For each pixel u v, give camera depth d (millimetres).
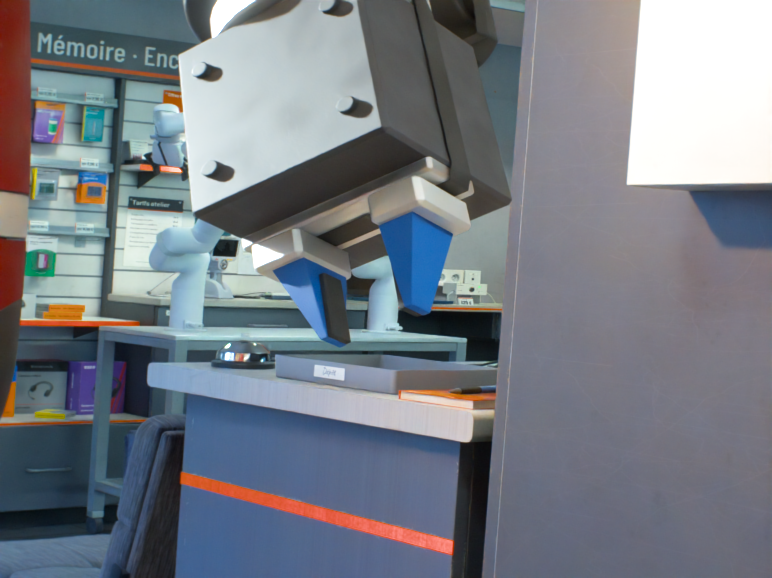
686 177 1320
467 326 6160
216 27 468
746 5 1277
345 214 430
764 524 1340
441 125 430
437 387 1837
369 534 1794
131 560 2280
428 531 1713
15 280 879
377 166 417
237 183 426
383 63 420
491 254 6451
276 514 1939
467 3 504
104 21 5354
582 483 1508
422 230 413
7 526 4898
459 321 6198
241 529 1998
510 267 1597
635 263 1465
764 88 1260
